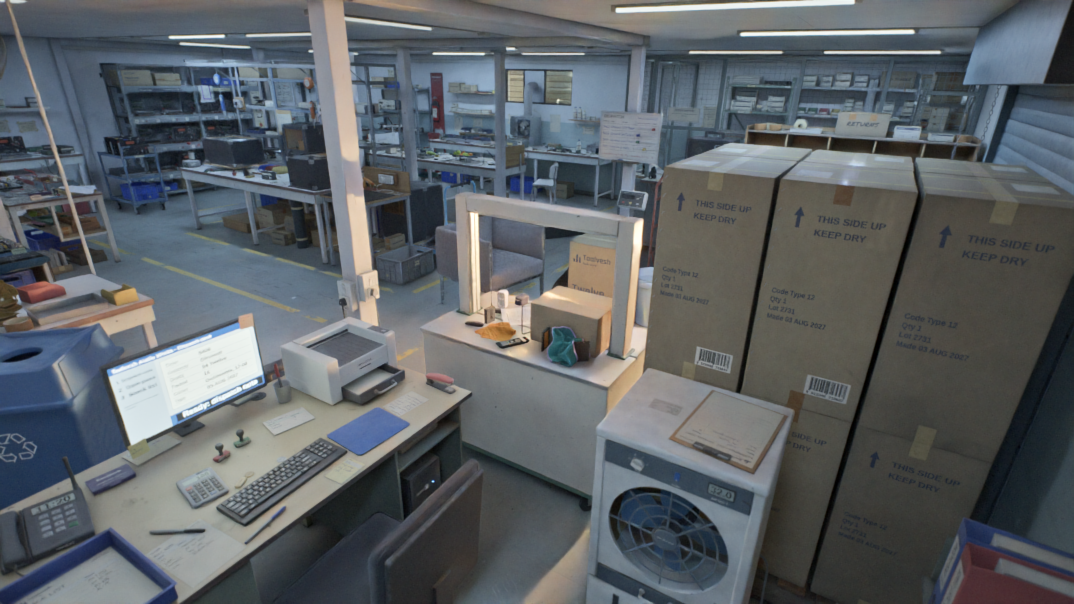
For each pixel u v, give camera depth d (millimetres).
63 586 1345
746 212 1776
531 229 4844
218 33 5848
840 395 1814
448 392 2203
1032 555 1283
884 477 1826
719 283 1900
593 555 1692
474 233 2798
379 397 2171
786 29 3868
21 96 7477
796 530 2058
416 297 5140
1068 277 1415
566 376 2381
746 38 4767
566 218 2429
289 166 5766
